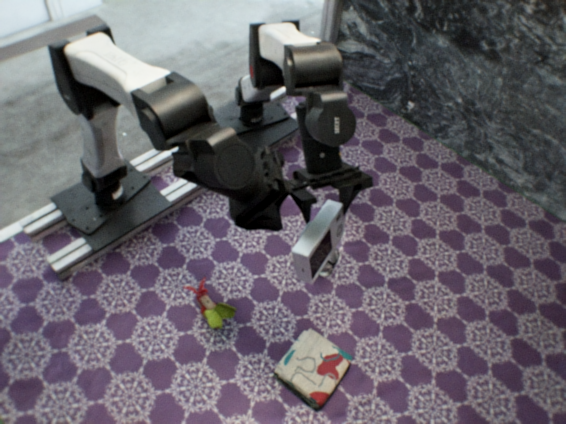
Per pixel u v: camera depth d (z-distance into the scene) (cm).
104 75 65.4
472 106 123.6
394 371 94.4
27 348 92.7
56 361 91.5
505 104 116.6
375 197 122.3
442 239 115.3
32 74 267.1
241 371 92.5
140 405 87.5
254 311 100.5
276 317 100.0
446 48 120.4
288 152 130.5
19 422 84.5
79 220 105.3
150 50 288.0
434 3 116.5
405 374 94.1
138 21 306.7
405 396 91.5
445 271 109.6
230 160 56.2
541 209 123.2
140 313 98.7
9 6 278.2
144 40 294.1
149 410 87.1
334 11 136.3
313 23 318.0
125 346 94.2
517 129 117.7
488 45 112.0
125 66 64.0
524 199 125.0
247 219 69.0
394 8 125.4
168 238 110.6
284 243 111.7
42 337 94.3
